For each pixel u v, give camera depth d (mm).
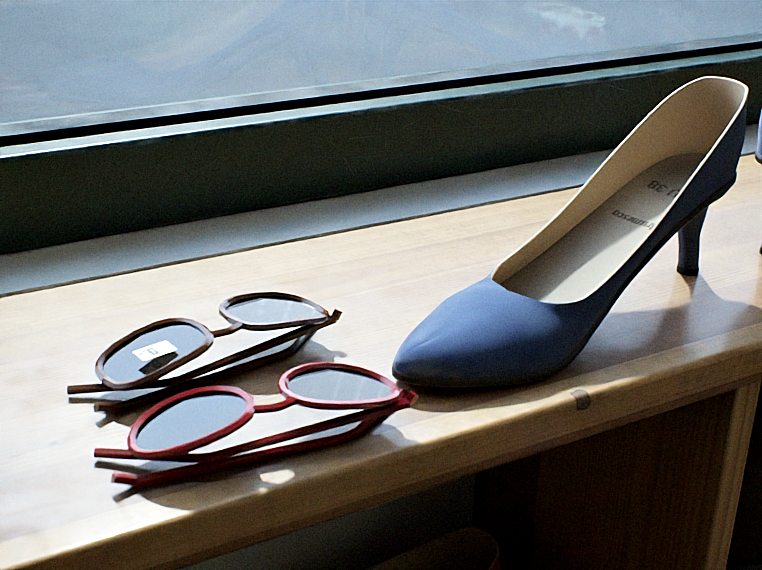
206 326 628
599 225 667
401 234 756
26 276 677
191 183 748
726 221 798
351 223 770
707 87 687
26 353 593
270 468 507
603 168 670
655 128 686
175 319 580
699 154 704
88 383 568
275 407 505
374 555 886
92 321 628
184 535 476
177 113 752
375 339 621
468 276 699
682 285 699
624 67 928
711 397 676
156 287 670
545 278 650
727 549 713
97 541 458
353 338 621
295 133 774
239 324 575
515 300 595
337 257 718
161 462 509
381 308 655
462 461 545
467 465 548
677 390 610
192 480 497
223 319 636
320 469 508
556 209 807
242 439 528
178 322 580
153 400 553
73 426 532
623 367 603
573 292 637
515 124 869
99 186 716
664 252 744
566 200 824
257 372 584
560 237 667
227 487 493
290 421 543
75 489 488
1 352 593
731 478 687
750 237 773
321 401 511
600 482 778
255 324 576
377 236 751
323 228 760
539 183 854
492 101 850
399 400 533
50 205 704
